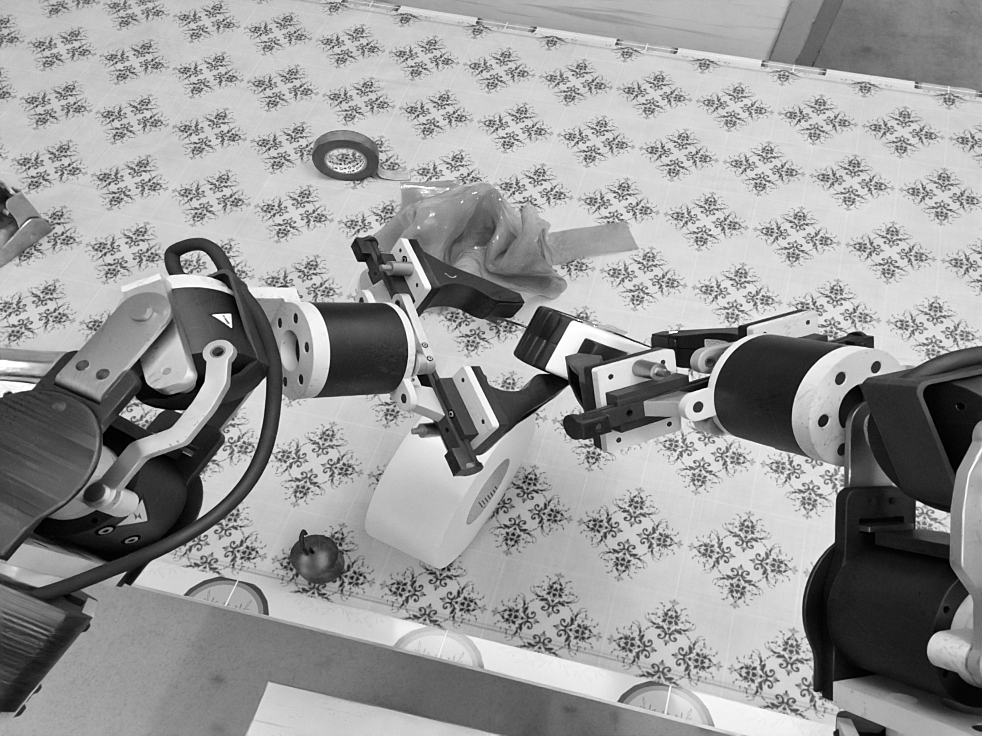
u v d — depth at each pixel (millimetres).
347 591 641
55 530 362
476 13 1223
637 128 905
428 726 817
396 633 625
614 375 377
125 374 350
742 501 680
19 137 895
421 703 1264
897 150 887
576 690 605
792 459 700
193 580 647
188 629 1321
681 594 640
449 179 866
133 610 1337
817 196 854
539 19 1207
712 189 859
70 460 332
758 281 797
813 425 333
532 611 633
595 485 687
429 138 897
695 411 370
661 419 386
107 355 353
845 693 320
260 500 680
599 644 621
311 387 412
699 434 712
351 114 916
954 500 263
